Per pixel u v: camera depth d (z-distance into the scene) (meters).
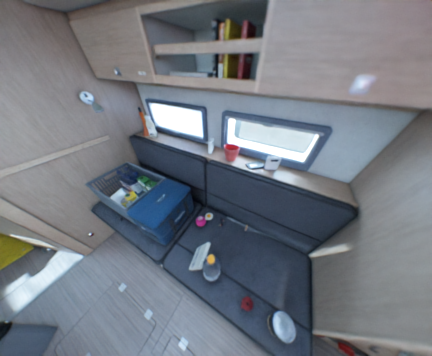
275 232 0.893
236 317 0.619
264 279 0.722
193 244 0.862
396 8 0.267
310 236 0.778
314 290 0.693
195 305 0.965
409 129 0.505
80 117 0.864
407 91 0.319
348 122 0.599
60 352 0.799
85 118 0.886
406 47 0.287
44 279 1.066
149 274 1.103
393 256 0.399
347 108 0.574
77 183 0.966
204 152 0.980
